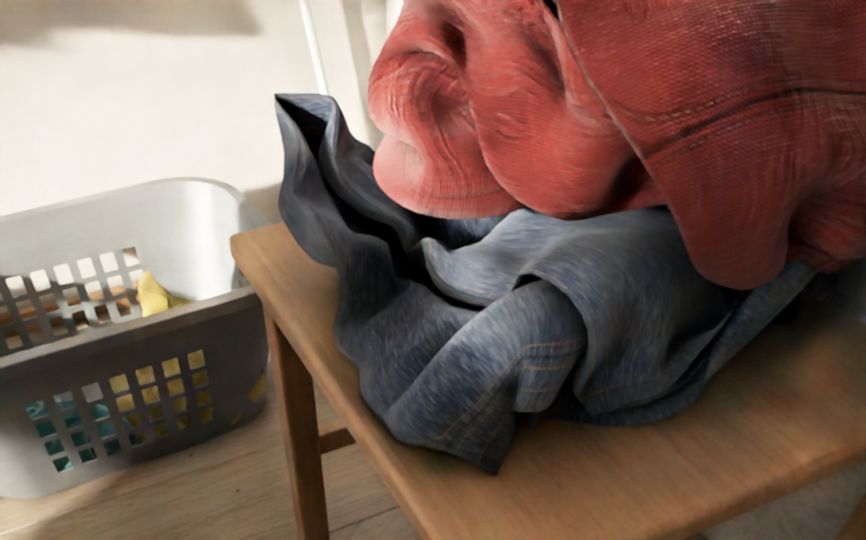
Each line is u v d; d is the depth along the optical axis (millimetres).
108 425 1051
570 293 398
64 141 1154
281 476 1084
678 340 471
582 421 475
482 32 377
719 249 364
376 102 400
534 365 404
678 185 342
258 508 1044
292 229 493
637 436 469
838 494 752
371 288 462
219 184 1135
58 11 1044
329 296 573
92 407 1058
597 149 366
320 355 525
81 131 1155
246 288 949
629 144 363
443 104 402
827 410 484
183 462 1105
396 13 1206
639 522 423
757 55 329
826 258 406
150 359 963
